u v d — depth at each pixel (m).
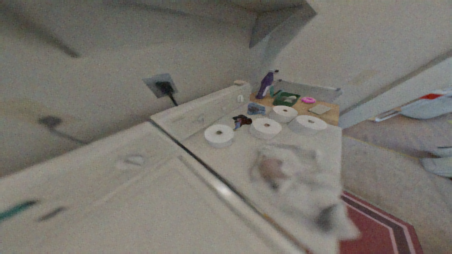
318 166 0.295
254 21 0.528
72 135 0.319
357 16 0.488
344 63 0.618
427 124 1.700
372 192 0.928
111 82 0.305
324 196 0.240
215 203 0.265
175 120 0.373
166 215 0.246
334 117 0.602
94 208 0.265
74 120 0.297
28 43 0.191
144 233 0.223
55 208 0.221
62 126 0.291
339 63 0.630
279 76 0.896
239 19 0.458
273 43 0.754
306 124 0.441
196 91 0.573
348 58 0.595
